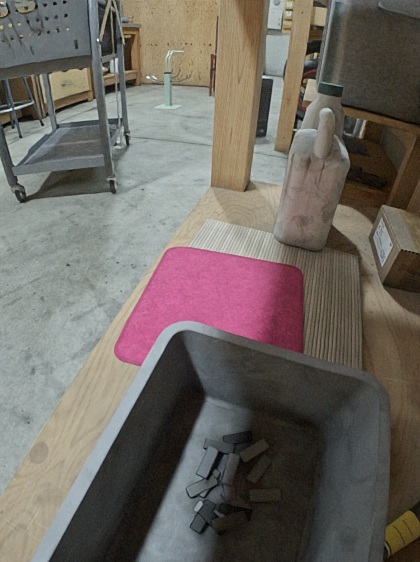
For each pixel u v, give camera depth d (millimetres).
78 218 997
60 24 671
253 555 210
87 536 170
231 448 282
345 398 256
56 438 284
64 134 1348
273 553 211
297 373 258
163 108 2360
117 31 1137
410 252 432
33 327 644
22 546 198
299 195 482
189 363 301
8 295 713
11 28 641
